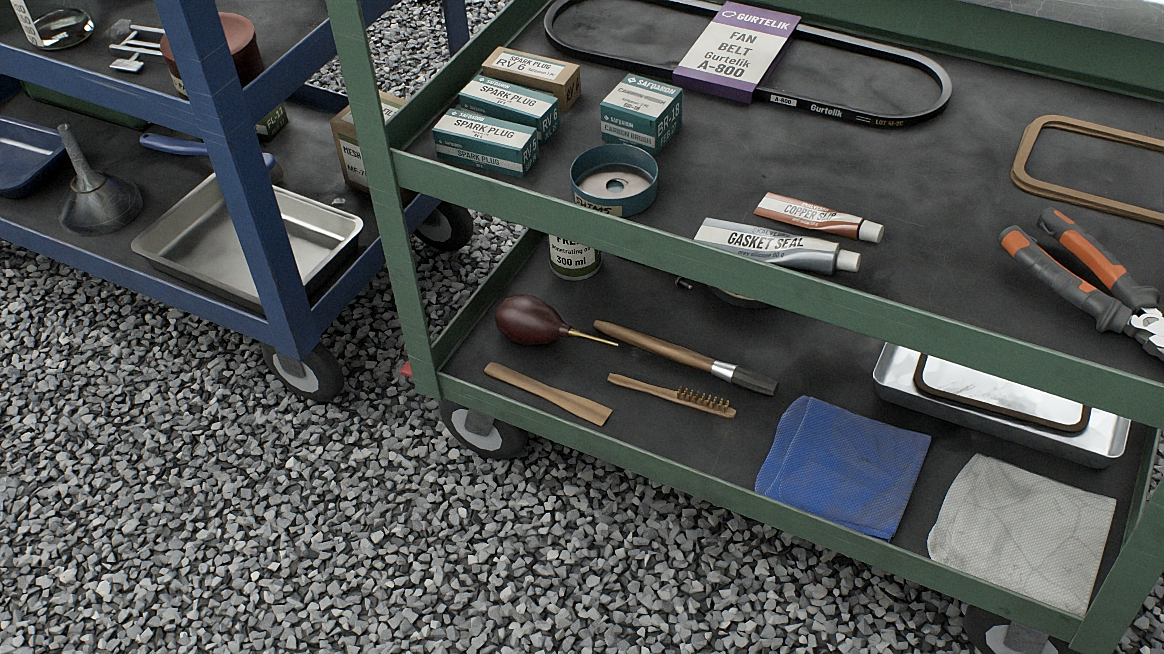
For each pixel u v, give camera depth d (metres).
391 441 1.441
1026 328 0.897
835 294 0.890
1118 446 1.170
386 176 1.053
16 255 1.731
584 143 1.089
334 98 1.650
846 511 1.147
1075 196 0.995
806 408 1.241
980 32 0.680
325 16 1.271
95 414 1.503
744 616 1.255
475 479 1.401
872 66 1.155
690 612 1.260
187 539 1.359
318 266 1.385
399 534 1.344
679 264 0.951
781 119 1.101
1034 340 0.888
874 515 1.140
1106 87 1.109
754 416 1.243
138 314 1.630
